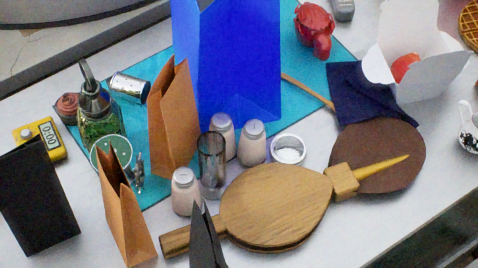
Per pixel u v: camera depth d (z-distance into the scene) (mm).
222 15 1206
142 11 1622
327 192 1317
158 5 1635
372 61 1435
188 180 1251
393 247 1372
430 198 1355
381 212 1339
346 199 1354
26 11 1552
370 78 1421
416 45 1497
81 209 1342
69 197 1356
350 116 1428
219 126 1312
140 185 1328
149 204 1346
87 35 1582
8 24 1584
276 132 1436
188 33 1289
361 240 1307
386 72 1410
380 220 1330
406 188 1367
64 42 1571
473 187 1368
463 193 1361
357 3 1634
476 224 1708
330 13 1617
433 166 1394
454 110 1468
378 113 1446
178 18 1379
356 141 1397
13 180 1135
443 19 1607
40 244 1280
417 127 1445
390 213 1338
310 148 1417
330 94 1482
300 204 1303
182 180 1251
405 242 1401
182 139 1318
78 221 1328
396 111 1435
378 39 1456
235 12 1225
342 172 1340
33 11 1554
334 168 1345
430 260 1690
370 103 1466
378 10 1622
